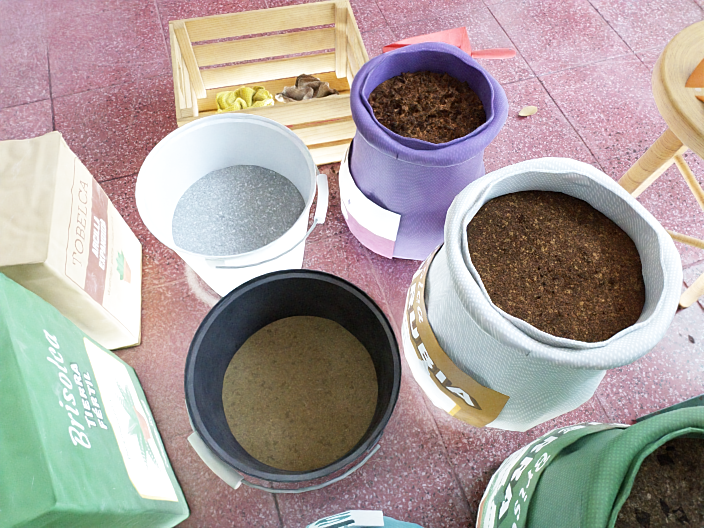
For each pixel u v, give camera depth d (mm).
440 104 841
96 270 791
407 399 915
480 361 679
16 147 736
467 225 685
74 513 475
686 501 518
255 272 841
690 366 954
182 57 1129
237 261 777
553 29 1408
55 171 719
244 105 1177
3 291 563
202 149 909
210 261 749
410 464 863
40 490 443
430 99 848
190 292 1008
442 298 697
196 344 687
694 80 674
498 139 1213
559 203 703
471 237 674
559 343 573
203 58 1172
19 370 491
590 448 620
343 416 757
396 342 684
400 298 1010
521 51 1363
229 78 1238
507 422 752
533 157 1189
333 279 737
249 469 615
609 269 652
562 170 680
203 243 879
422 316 765
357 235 1007
